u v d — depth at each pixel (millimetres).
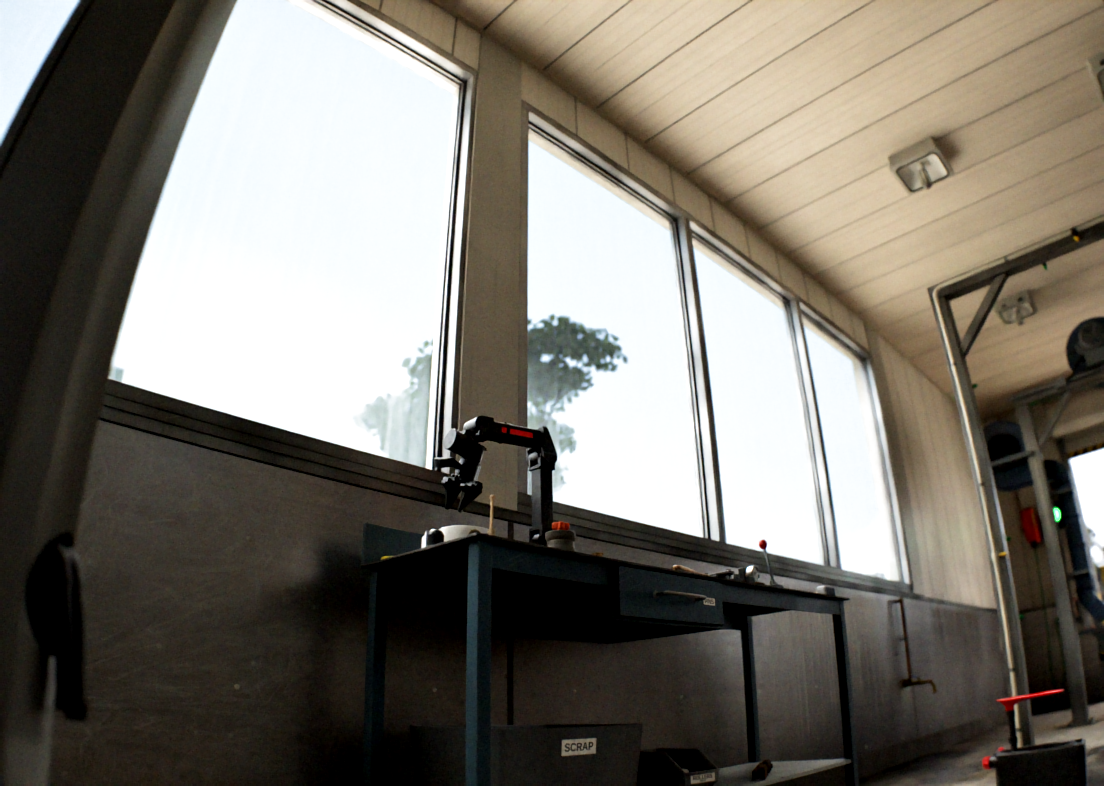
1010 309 5756
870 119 3898
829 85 3680
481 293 2805
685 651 3014
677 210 4199
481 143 3095
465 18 3316
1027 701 3167
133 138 853
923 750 4418
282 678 1818
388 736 1974
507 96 3348
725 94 3789
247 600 1824
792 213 4753
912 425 6233
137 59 896
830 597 2686
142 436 1753
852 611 4261
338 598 2015
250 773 1664
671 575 2028
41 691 616
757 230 4934
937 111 3787
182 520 1766
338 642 1970
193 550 1762
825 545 4375
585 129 3765
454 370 2605
